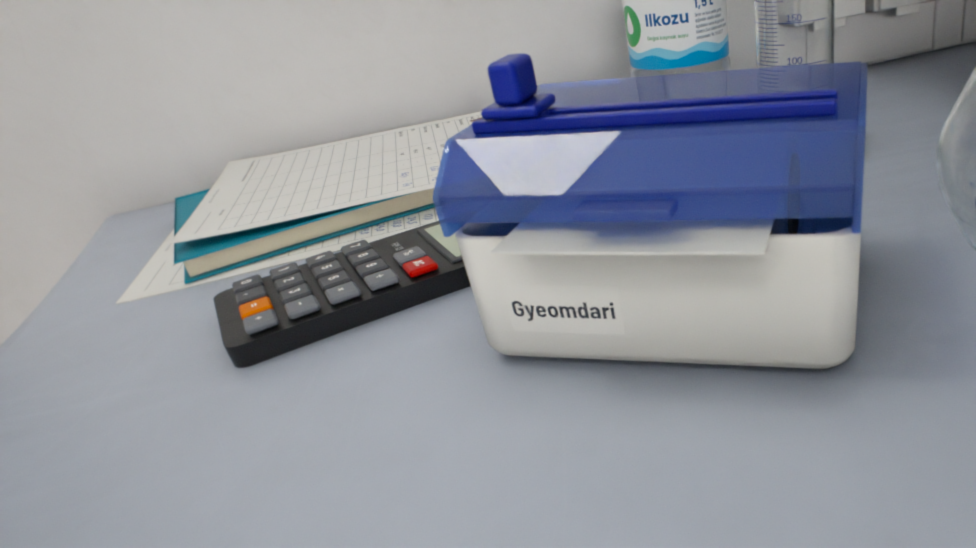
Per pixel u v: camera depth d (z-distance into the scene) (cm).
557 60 71.3
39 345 38.6
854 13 64.8
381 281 36.2
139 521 25.0
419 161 54.2
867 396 26.1
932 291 32.0
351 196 48.5
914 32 71.6
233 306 37.1
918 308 30.9
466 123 62.8
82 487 27.2
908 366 27.4
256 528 24.0
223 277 43.9
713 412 26.4
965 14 73.3
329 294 35.6
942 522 20.7
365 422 28.6
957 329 29.1
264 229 46.2
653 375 29.0
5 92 55.8
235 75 60.1
